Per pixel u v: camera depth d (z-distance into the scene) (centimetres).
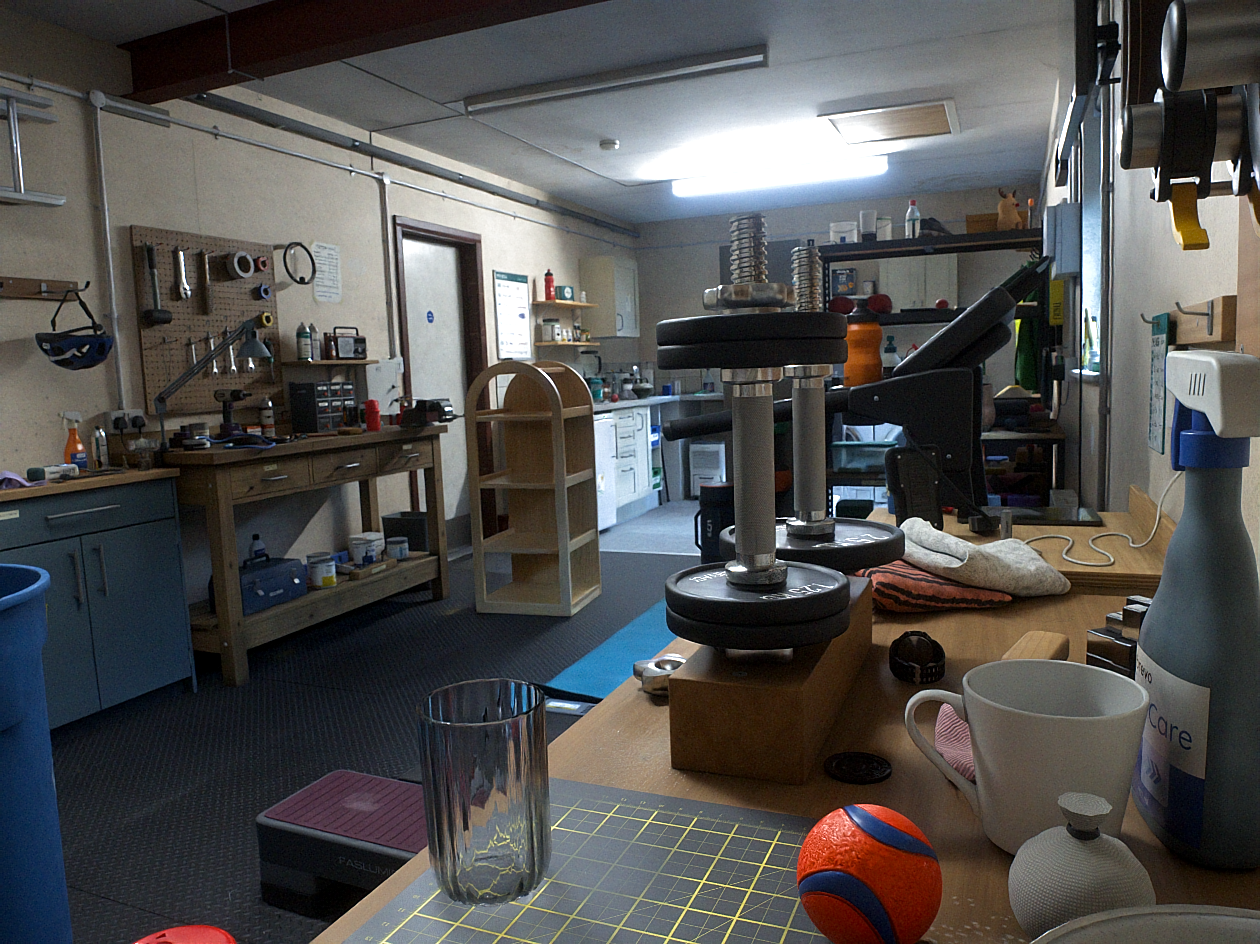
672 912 44.0
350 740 284.9
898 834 39.0
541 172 607.9
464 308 593.2
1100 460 222.7
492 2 287.8
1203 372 45.9
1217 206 106.0
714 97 453.1
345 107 443.2
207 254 386.1
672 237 821.5
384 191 498.0
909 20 356.6
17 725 159.5
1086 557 110.5
